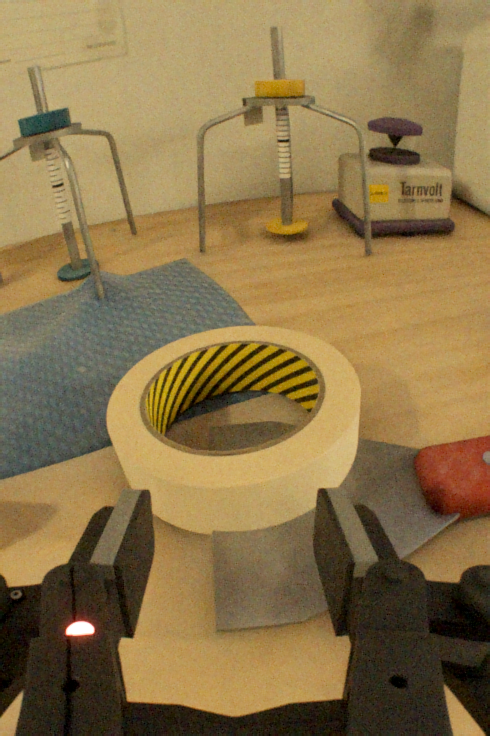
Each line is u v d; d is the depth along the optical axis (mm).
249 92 458
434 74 470
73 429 233
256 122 377
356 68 456
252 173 520
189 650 142
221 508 162
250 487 156
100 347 296
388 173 376
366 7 413
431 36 442
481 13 437
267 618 140
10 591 77
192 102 454
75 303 340
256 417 235
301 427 175
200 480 158
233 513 163
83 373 269
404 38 439
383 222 405
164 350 235
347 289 335
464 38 405
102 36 387
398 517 167
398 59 454
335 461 171
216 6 390
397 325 293
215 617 152
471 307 306
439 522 162
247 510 163
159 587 163
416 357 264
